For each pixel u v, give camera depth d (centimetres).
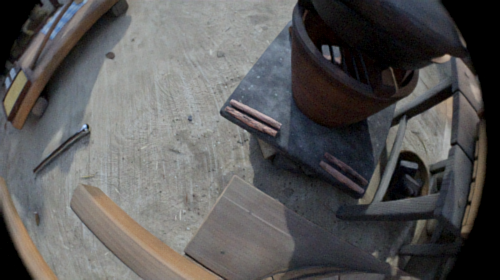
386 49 20.1
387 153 74.2
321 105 40.5
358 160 49.3
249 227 37.9
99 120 82.3
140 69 87.9
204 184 74.0
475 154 21.5
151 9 99.6
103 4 82.7
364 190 47.4
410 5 12.5
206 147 77.4
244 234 37.6
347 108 35.8
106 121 81.9
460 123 25.1
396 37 17.3
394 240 64.8
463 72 28.4
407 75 31.1
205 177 74.7
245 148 76.8
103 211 20.1
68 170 76.8
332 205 70.4
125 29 96.5
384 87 26.1
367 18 18.0
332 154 50.0
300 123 52.4
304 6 32.8
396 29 16.5
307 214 70.1
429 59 17.3
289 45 58.9
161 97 83.4
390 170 53.3
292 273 29.3
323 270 27.1
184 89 83.9
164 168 75.9
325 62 29.8
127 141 79.1
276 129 52.3
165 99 83.1
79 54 94.8
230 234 37.7
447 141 73.9
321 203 70.3
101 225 19.4
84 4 82.1
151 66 87.9
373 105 31.4
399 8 12.9
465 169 22.8
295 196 71.9
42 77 73.2
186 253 36.9
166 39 91.9
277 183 73.3
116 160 77.3
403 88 28.5
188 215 71.4
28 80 65.4
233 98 54.9
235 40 89.7
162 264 18.4
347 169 47.4
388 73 26.5
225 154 76.5
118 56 91.2
